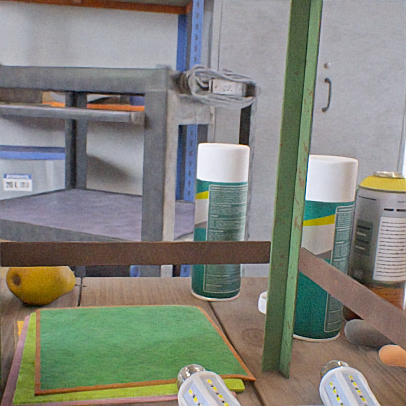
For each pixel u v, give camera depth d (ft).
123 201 5.828
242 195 2.141
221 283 2.171
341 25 6.777
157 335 1.771
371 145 7.141
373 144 7.143
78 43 7.642
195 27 6.504
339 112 6.987
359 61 6.900
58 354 1.605
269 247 1.557
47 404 1.370
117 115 3.800
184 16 7.779
